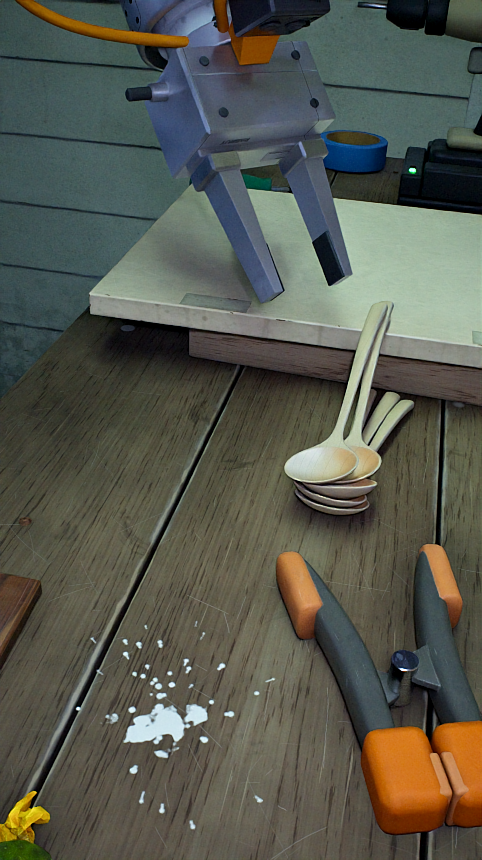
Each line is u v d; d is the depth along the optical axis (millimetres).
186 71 479
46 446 543
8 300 1952
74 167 1736
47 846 315
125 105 1640
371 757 329
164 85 499
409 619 426
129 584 439
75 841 318
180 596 433
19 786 336
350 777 347
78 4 1558
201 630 414
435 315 596
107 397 599
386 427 555
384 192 1066
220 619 421
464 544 478
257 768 349
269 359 638
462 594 443
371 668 368
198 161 500
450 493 520
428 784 315
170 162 523
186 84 482
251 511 496
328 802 337
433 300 618
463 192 991
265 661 399
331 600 404
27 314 1958
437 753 335
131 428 566
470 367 597
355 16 1460
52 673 386
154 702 375
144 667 392
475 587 448
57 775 342
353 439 510
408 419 594
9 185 1791
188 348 670
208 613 424
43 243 1849
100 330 690
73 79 1638
